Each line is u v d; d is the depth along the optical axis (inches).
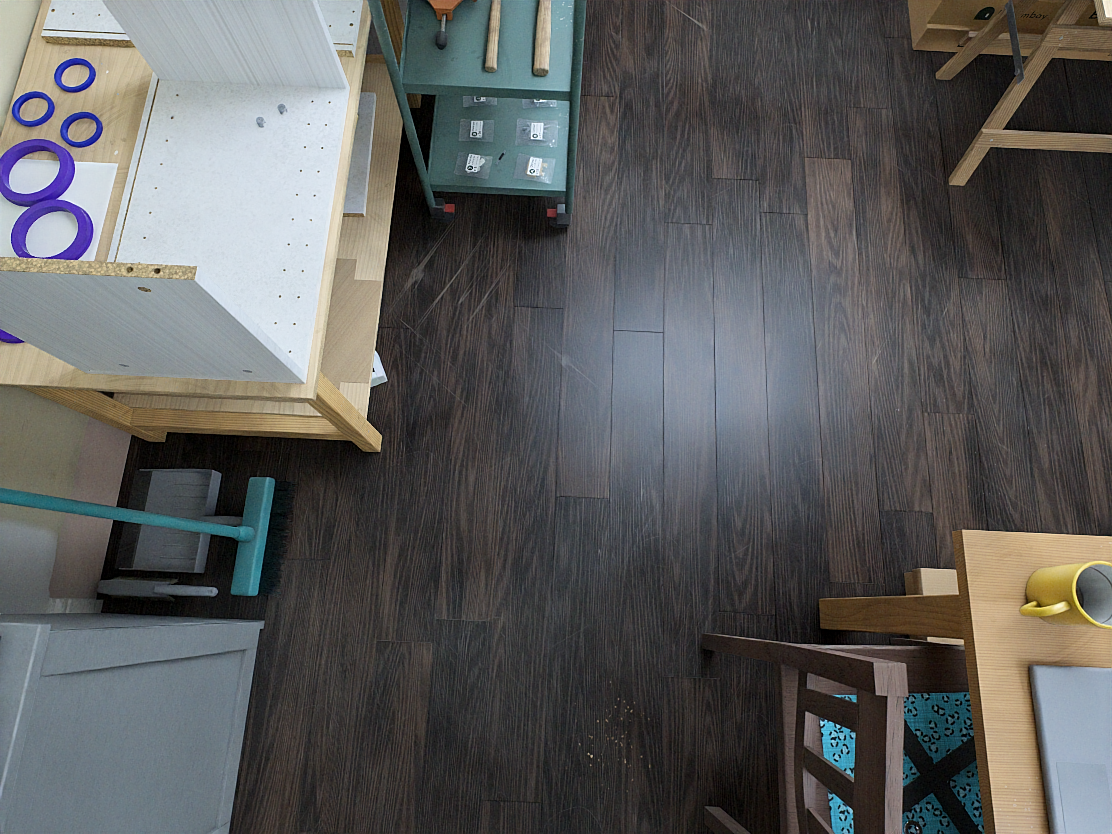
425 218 75.76
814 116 80.02
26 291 33.36
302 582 65.24
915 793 44.64
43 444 57.00
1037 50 64.03
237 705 57.65
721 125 79.51
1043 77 81.94
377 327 65.35
